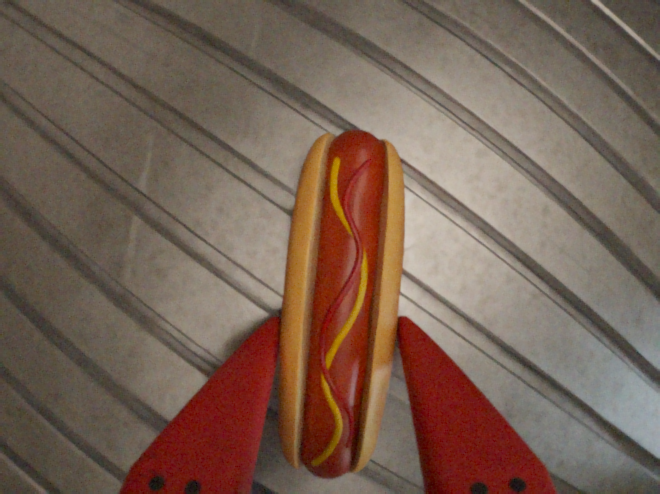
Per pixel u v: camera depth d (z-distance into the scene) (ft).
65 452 0.561
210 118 0.580
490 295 0.585
